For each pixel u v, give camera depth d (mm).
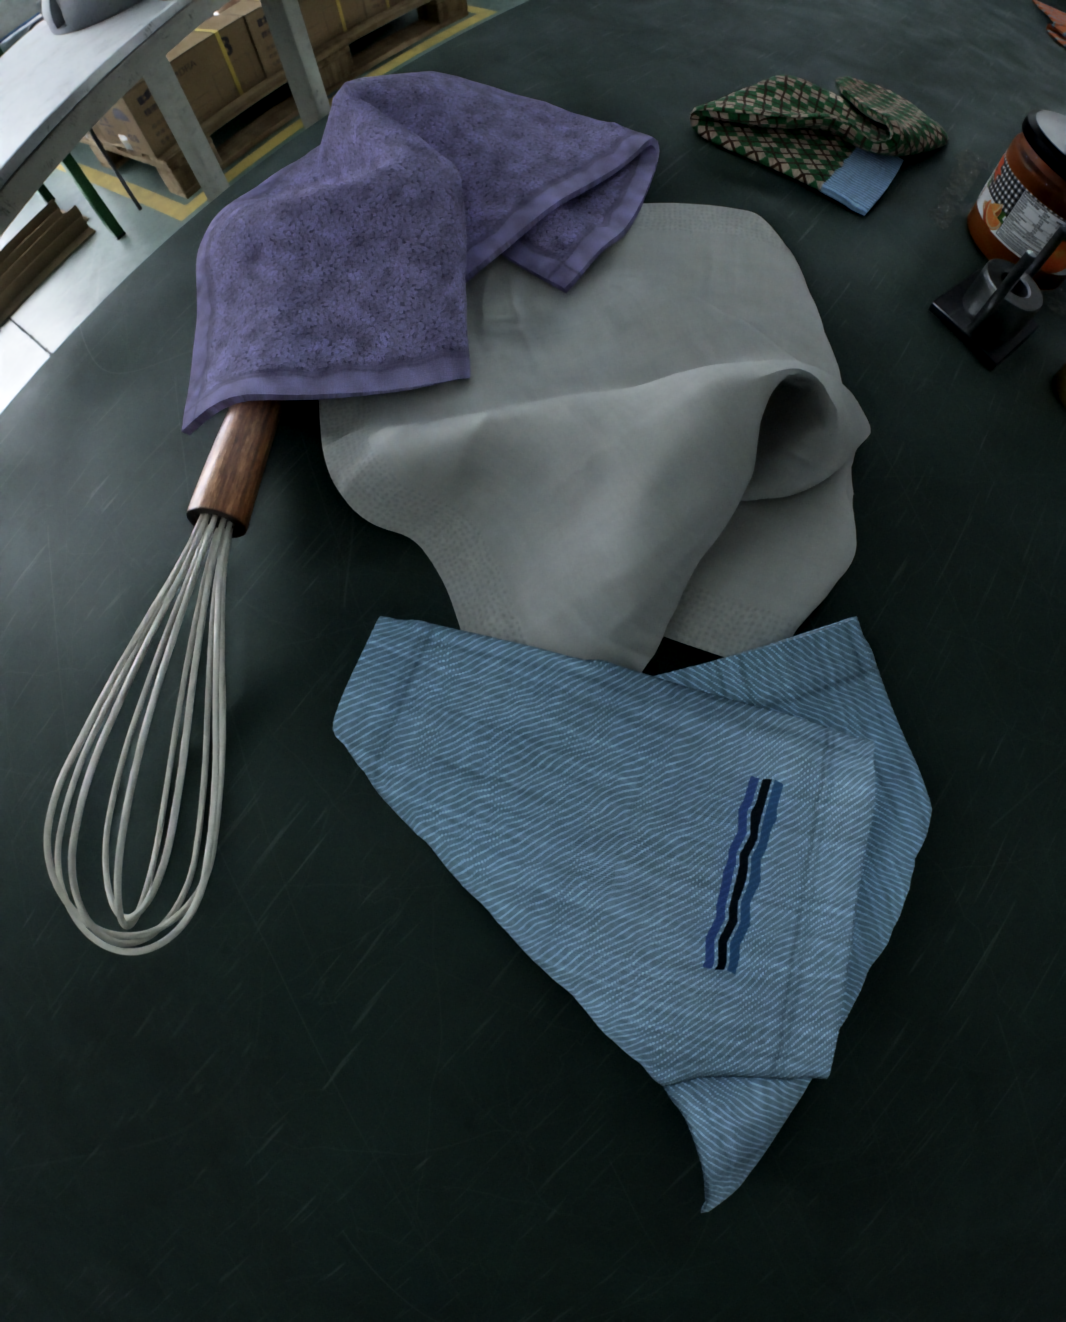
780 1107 161
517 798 195
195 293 265
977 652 209
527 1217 172
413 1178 177
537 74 295
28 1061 188
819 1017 167
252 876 204
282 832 207
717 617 209
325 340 224
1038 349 239
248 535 232
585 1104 182
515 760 199
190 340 257
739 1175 155
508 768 198
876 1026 181
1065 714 201
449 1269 167
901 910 184
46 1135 180
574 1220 171
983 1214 156
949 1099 172
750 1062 165
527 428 187
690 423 165
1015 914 186
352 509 232
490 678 206
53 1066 188
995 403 232
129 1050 190
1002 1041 175
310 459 238
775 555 205
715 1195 151
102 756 216
